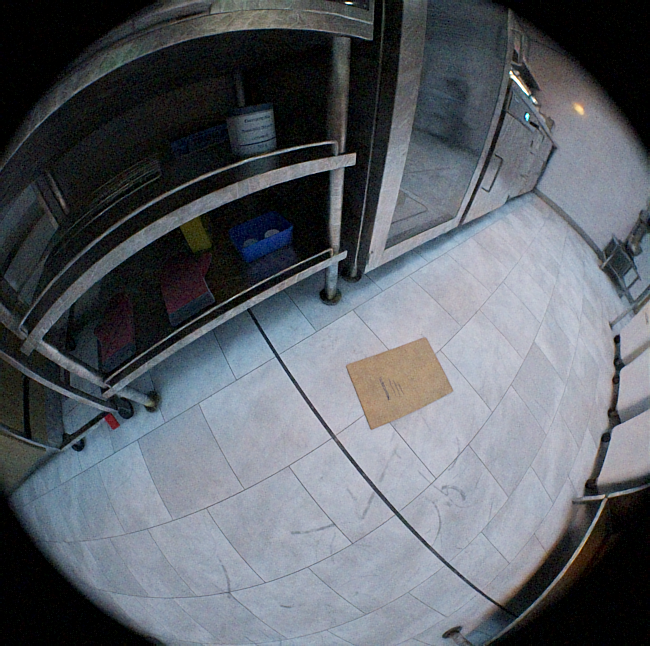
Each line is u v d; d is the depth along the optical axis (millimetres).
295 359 683
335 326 743
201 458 514
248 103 553
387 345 708
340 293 798
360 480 502
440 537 384
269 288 533
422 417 588
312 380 650
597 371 594
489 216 1209
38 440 212
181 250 621
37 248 323
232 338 717
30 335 147
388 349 701
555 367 638
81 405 529
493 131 438
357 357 688
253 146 343
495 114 366
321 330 735
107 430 505
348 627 196
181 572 277
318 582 324
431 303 796
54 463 332
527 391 600
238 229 588
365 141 375
